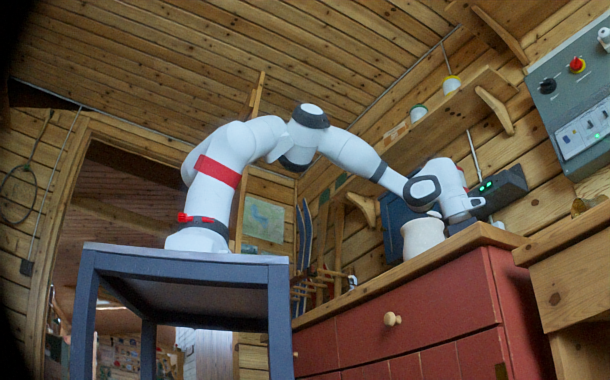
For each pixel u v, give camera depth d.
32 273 1.094
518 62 1.440
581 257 0.596
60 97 1.567
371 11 1.677
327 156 1.183
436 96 1.767
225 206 0.782
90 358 0.399
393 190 1.258
